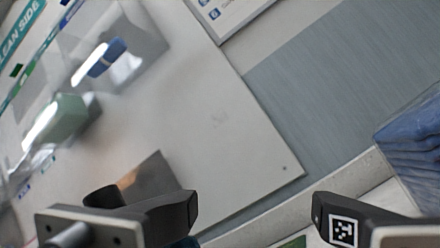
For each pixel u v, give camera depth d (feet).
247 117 1.600
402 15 1.276
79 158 2.217
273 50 1.584
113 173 2.033
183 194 0.418
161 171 1.886
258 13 1.601
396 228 0.179
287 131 1.538
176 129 1.799
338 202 0.340
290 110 1.534
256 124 1.576
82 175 2.197
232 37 1.696
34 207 2.552
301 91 1.510
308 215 1.419
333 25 1.437
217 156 1.671
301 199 1.440
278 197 1.544
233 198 1.619
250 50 1.644
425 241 0.166
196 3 1.804
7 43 2.998
